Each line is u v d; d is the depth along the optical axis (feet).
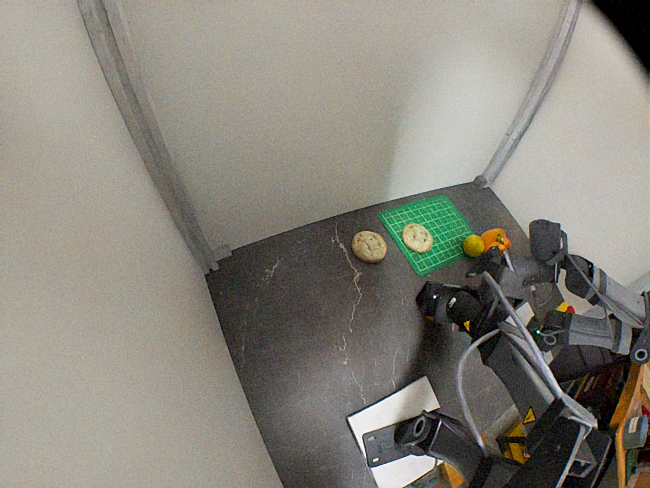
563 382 3.771
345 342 1.860
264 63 0.916
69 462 0.183
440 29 0.795
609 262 1.179
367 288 2.015
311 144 1.489
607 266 1.215
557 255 1.029
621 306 0.656
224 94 1.007
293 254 2.145
